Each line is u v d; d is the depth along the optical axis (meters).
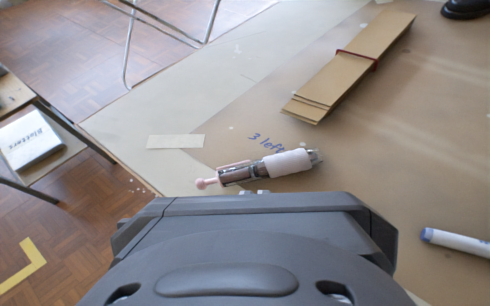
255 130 0.374
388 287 0.060
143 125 0.407
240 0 1.911
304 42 0.456
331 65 0.389
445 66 0.388
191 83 0.440
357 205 0.127
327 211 0.126
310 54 0.438
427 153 0.322
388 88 0.381
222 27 1.762
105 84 1.621
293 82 0.411
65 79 1.706
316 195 0.143
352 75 0.373
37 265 1.086
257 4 1.854
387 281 0.064
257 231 0.070
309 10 0.503
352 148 0.339
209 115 0.400
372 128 0.350
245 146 0.362
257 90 0.412
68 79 1.701
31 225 1.189
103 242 1.104
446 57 0.397
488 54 0.389
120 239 0.134
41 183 1.303
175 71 0.461
